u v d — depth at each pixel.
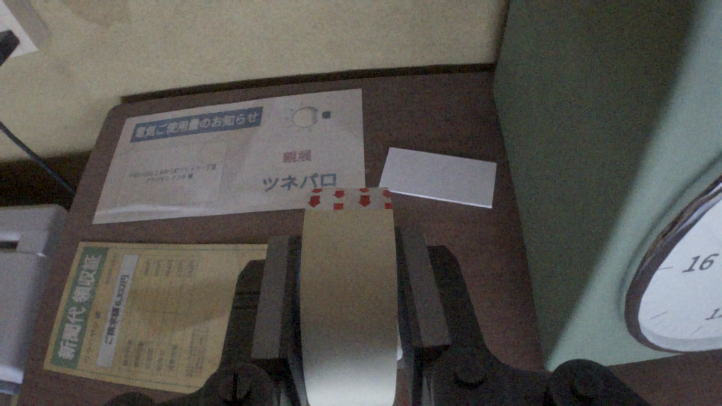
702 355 0.245
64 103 0.449
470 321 0.084
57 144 0.512
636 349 0.228
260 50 0.400
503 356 0.267
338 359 0.088
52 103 0.448
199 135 0.391
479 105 0.376
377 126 0.375
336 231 0.093
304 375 0.089
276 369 0.077
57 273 0.332
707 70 0.104
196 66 0.414
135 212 0.354
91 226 0.353
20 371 0.365
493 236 0.311
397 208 0.331
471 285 0.294
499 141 0.354
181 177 0.368
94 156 0.397
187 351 0.288
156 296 0.312
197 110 0.409
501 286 0.291
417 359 0.077
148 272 0.323
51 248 0.433
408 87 0.396
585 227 0.186
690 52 0.102
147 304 0.309
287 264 0.095
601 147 0.165
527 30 0.251
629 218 0.150
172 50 0.396
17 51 0.349
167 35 0.381
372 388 0.091
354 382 0.090
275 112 0.395
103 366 0.286
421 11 0.363
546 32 0.218
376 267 0.089
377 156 0.359
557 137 0.217
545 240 0.246
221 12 0.363
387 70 0.421
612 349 0.226
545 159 0.239
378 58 0.408
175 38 0.384
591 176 0.177
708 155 0.125
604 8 0.148
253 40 0.390
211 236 0.336
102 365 0.287
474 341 0.080
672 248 0.146
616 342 0.220
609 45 0.149
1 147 0.513
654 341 0.206
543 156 0.243
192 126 0.399
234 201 0.349
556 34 0.203
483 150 0.351
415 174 0.343
